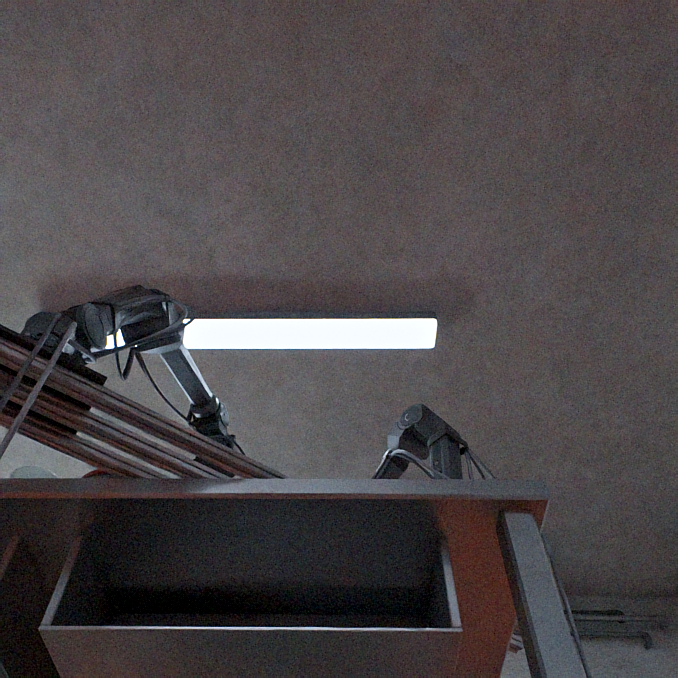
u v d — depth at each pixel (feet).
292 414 9.777
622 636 11.522
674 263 8.200
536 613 2.326
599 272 8.287
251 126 7.289
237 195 7.763
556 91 7.026
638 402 9.527
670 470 10.331
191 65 6.934
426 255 8.183
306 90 7.056
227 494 2.700
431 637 2.487
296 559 2.929
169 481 2.756
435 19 6.643
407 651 2.548
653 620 11.578
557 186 7.636
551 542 11.421
